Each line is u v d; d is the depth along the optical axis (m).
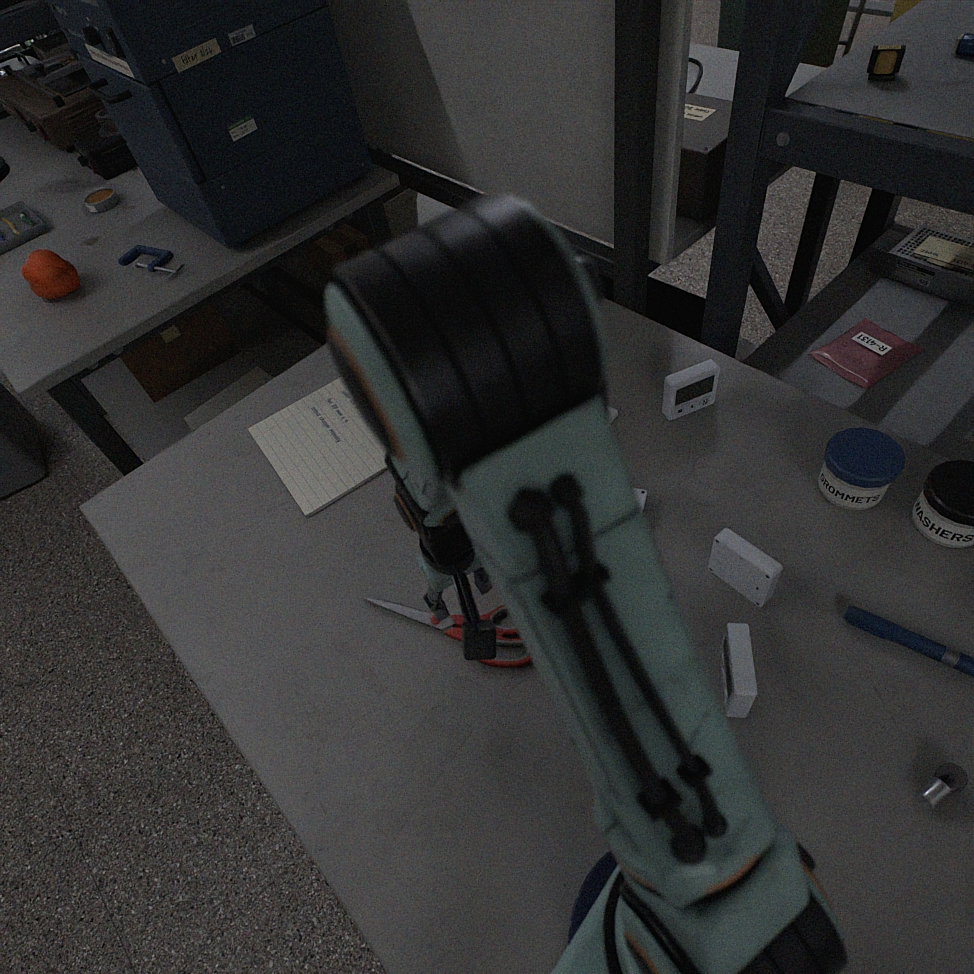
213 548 0.860
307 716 0.700
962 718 0.608
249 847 1.364
